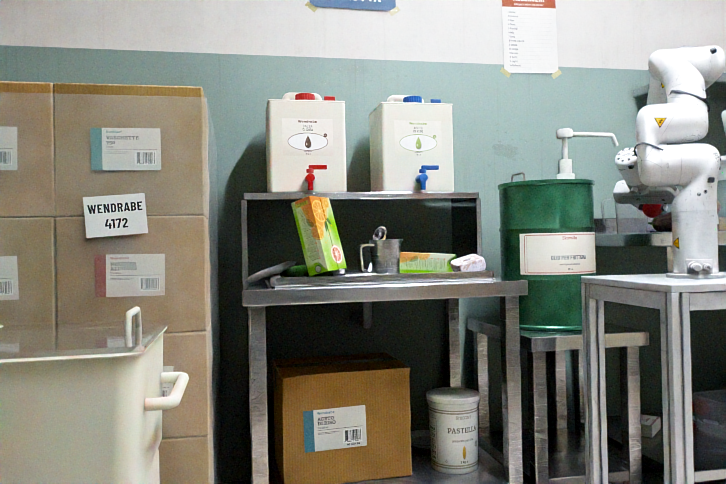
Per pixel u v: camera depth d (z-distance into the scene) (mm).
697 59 1558
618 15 2349
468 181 2222
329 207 1644
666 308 1290
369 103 2155
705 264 1420
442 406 1741
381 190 1921
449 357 2126
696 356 2394
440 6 2210
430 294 1600
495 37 2250
